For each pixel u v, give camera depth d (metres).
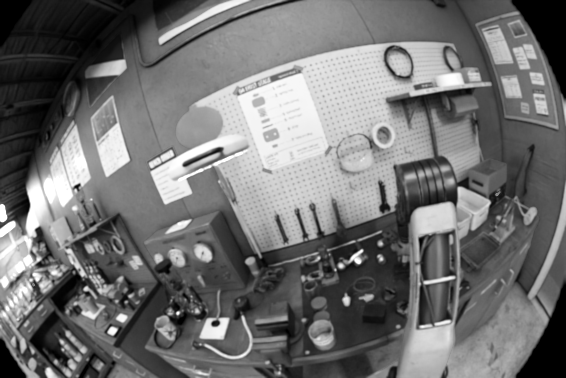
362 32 0.636
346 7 0.594
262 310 0.730
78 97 0.805
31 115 0.823
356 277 0.711
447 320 0.150
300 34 0.679
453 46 0.486
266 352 0.404
